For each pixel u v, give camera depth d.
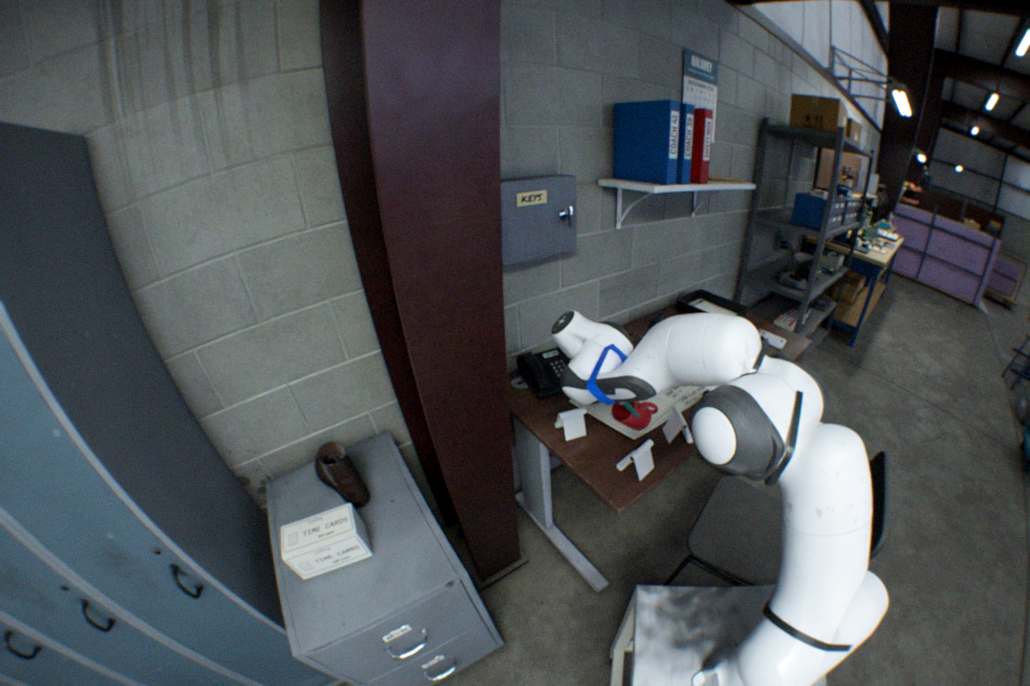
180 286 0.630
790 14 1.735
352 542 0.741
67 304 0.305
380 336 1.036
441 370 0.689
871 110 3.829
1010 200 10.588
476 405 0.799
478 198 0.549
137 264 0.535
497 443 0.920
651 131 1.082
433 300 0.600
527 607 1.289
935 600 0.958
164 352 0.650
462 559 1.456
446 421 0.767
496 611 1.273
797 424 0.346
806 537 0.319
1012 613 0.703
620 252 1.522
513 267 1.236
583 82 1.052
